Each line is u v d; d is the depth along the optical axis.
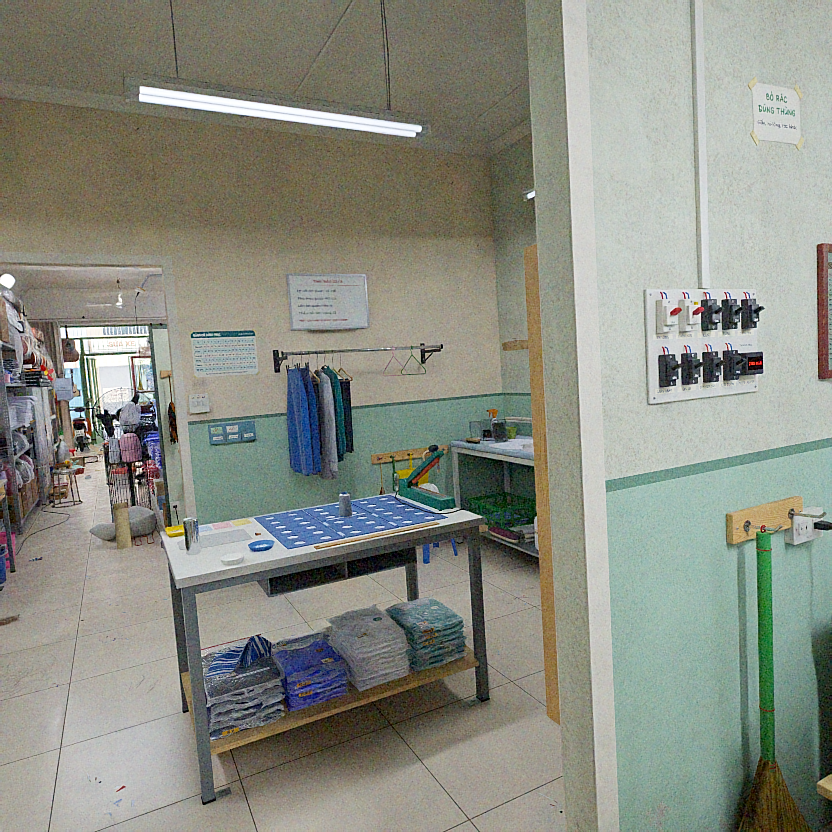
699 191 1.290
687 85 1.275
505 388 5.035
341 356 4.410
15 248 3.474
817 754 1.604
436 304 4.754
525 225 4.599
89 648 3.332
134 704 2.714
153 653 3.218
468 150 4.808
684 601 1.337
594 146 1.164
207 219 3.946
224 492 4.067
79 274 11.122
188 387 3.935
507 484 5.032
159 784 2.160
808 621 1.560
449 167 4.757
